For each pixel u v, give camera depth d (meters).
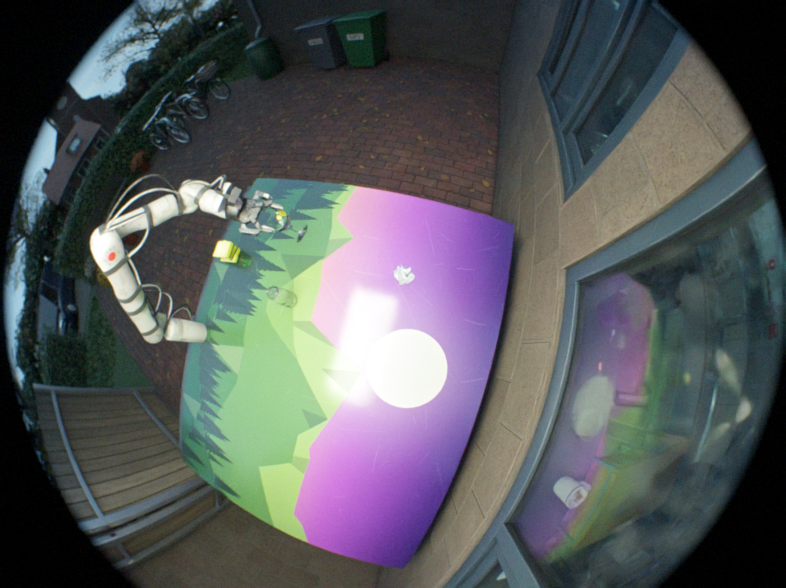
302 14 1.632
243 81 2.953
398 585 0.569
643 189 0.248
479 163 1.920
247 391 0.737
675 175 0.149
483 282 0.785
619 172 0.321
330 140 2.091
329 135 2.107
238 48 3.043
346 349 0.759
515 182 1.227
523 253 0.936
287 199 0.910
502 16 1.309
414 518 0.601
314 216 0.879
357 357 0.752
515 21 1.192
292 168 2.025
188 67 2.146
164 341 1.698
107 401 0.784
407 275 0.794
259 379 0.746
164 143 2.318
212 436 0.691
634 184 0.274
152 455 0.802
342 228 0.858
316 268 0.828
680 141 0.108
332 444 0.687
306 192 0.911
